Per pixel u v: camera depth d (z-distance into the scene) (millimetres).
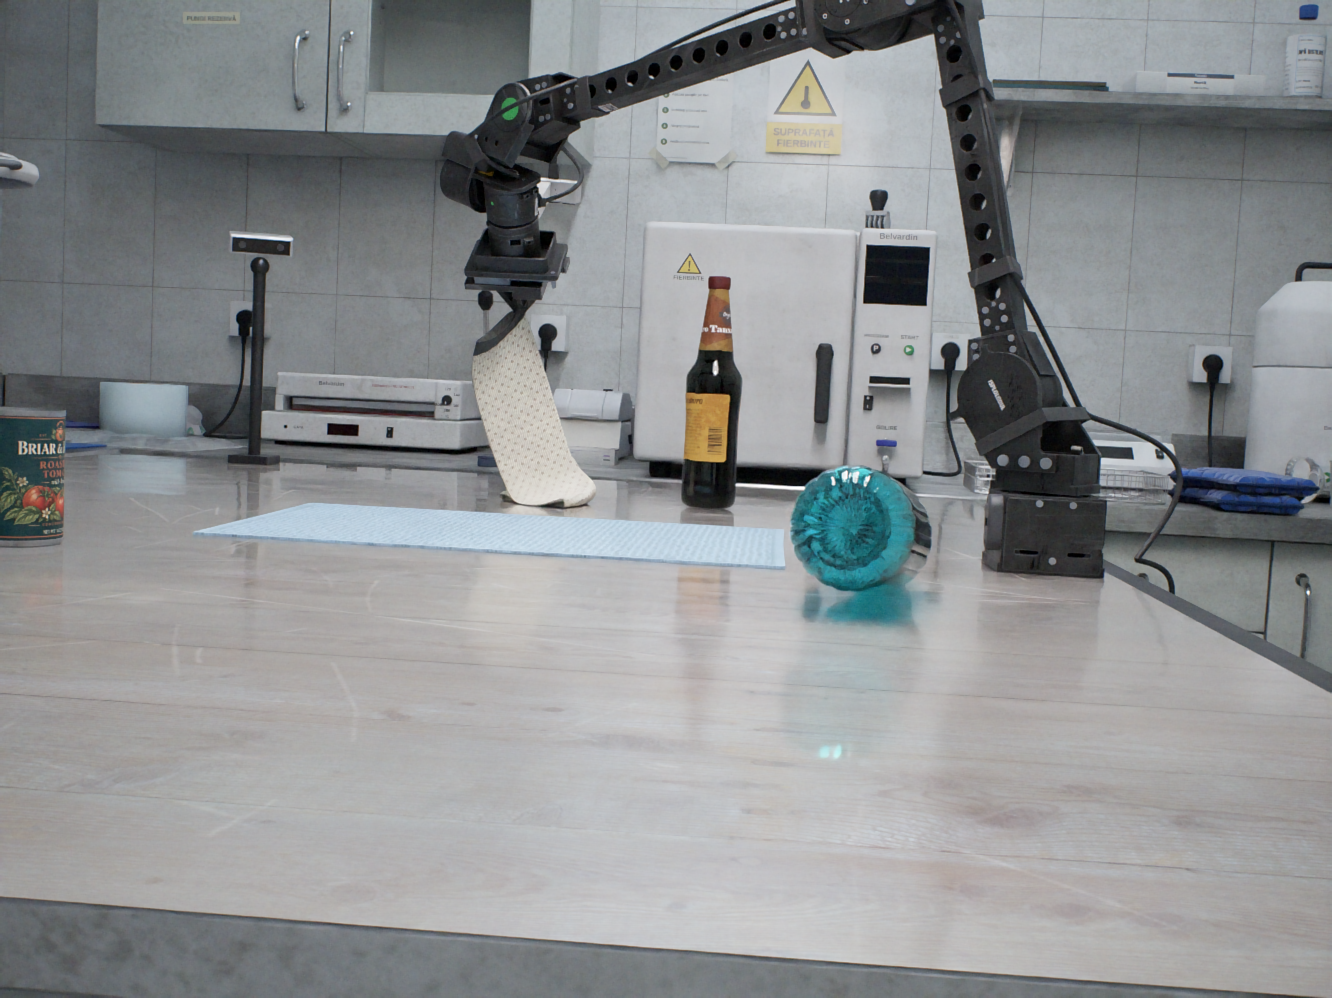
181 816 474
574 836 474
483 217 3068
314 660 739
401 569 1099
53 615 829
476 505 1679
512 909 406
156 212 3142
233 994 393
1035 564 1270
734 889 431
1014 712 698
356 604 923
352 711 632
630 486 2120
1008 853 479
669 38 3002
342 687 679
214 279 3139
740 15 1497
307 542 1239
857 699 710
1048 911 425
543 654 786
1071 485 1271
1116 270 2941
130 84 2789
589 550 1261
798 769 573
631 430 3043
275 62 2757
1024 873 459
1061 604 1088
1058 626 978
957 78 1363
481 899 412
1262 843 503
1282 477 2238
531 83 1579
